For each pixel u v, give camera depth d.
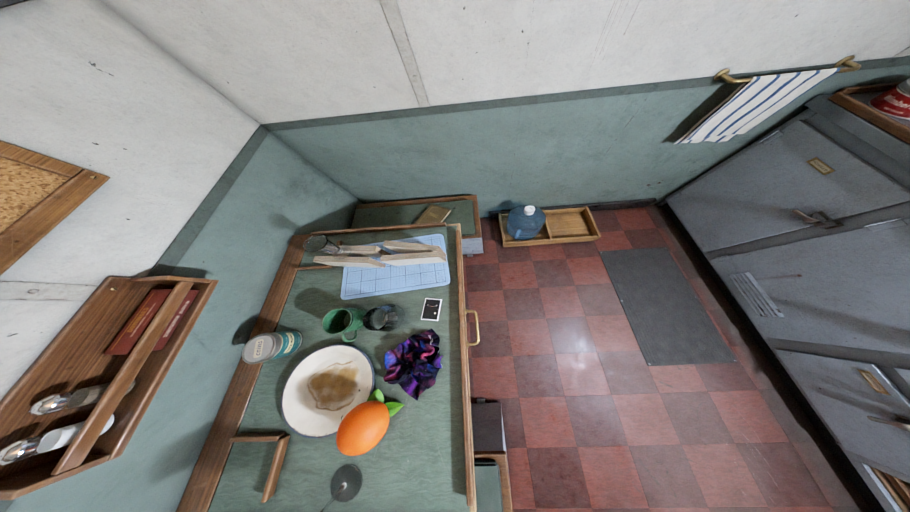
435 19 0.498
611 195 1.396
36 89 0.364
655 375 1.055
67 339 0.357
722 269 1.143
